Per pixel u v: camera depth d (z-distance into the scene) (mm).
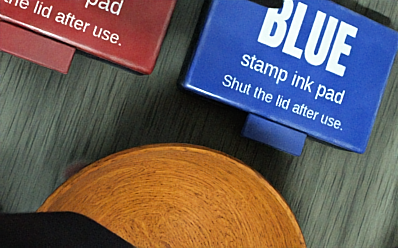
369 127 230
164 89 225
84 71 215
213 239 220
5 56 206
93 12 194
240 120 235
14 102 208
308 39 220
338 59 224
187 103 228
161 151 173
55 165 213
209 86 208
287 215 186
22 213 86
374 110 230
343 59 225
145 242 217
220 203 211
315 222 248
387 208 259
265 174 240
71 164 215
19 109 208
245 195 201
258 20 213
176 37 225
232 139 234
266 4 98
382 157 257
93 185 188
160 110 224
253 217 206
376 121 255
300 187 245
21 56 188
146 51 201
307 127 222
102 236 96
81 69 214
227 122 233
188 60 214
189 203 215
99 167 165
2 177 208
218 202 211
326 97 223
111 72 218
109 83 218
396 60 257
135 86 221
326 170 249
